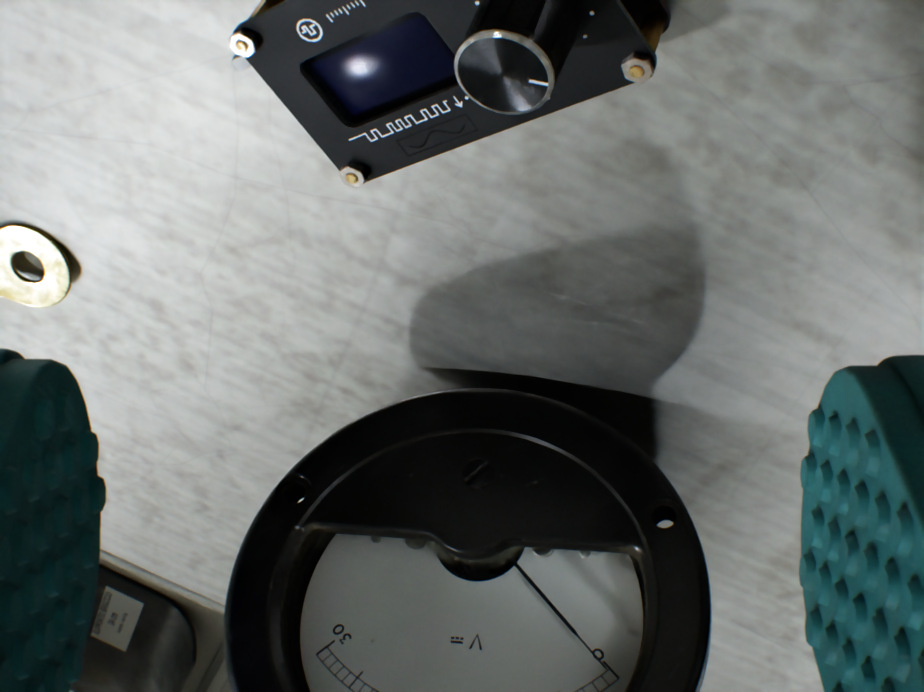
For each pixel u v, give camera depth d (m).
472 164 0.230
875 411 0.088
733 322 0.239
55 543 0.095
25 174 0.265
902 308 0.225
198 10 0.222
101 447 0.332
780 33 0.194
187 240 0.265
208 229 0.261
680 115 0.210
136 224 0.266
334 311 0.268
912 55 0.190
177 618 1.287
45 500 0.093
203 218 0.259
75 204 0.267
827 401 0.099
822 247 0.221
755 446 0.262
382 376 0.279
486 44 0.173
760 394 0.251
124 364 0.303
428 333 0.265
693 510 0.282
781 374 0.245
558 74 0.178
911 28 0.186
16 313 0.301
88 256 0.278
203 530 0.346
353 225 0.249
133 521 0.354
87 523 0.104
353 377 0.282
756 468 0.266
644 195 0.224
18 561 0.086
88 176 0.260
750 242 0.225
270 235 0.257
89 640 1.406
